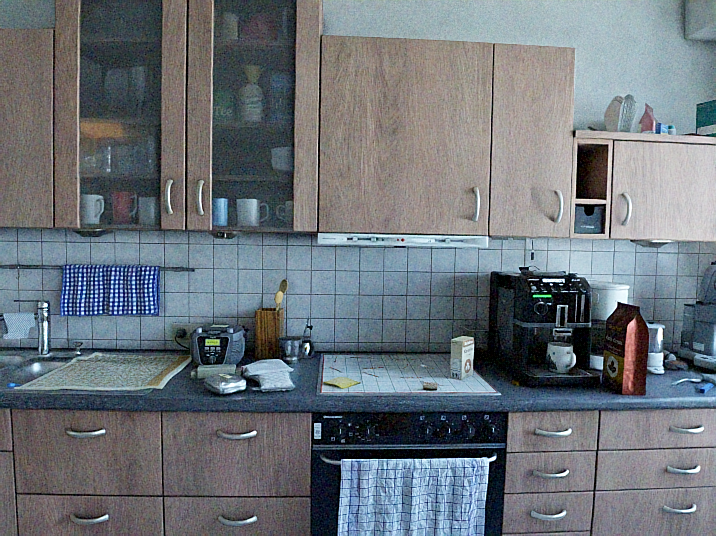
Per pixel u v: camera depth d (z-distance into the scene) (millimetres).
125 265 1837
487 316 1967
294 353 1738
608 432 1422
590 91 1939
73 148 1520
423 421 1389
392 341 1953
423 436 1374
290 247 1908
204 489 1367
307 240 1910
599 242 1973
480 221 1604
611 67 1938
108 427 1342
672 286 2002
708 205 1643
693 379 1584
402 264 1935
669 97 1959
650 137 1606
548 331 1644
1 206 1518
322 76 1547
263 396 1376
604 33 1928
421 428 1378
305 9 1531
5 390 1353
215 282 1900
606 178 1627
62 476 1344
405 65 1559
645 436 1429
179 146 1537
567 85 1591
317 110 1553
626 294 1720
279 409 1345
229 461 1366
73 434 1310
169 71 1521
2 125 1503
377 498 1342
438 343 1964
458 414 1393
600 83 1940
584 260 1974
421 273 1941
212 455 1363
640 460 1433
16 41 1489
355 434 1381
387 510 1338
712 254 2004
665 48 1945
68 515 1351
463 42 1564
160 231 1877
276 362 1654
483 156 1591
